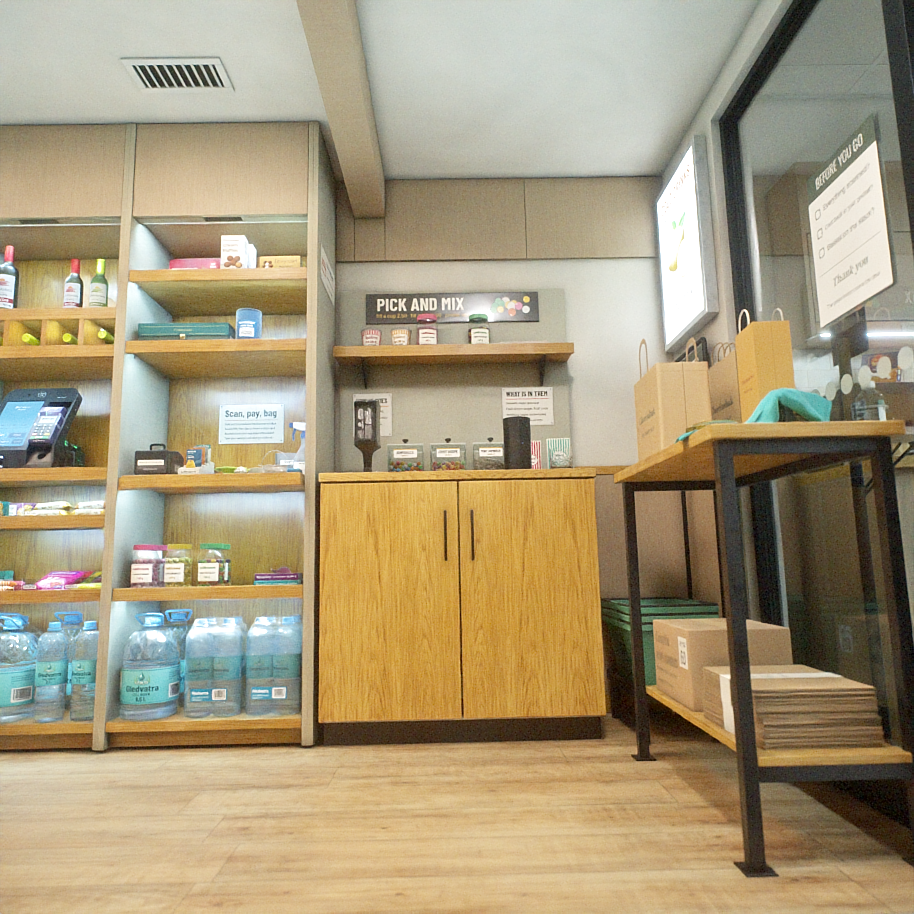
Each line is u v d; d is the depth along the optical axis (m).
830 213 1.785
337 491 2.323
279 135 2.539
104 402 2.784
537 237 2.914
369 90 2.367
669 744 2.188
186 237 2.698
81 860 1.406
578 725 2.276
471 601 2.274
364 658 2.243
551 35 2.160
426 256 2.896
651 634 2.237
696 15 2.092
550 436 2.783
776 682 1.456
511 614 2.269
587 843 1.439
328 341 2.673
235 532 2.713
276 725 2.231
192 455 2.381
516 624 2.264
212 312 2.803
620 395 2.834
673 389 1.936
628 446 2.803
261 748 2.239
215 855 1.417
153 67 2.261
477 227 2.918
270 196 2.503
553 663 2.247
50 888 1.286
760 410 1.507
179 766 2.056
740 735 1.325
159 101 2.429
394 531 2.305
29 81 2.316
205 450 2.436
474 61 2.265
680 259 2.635
